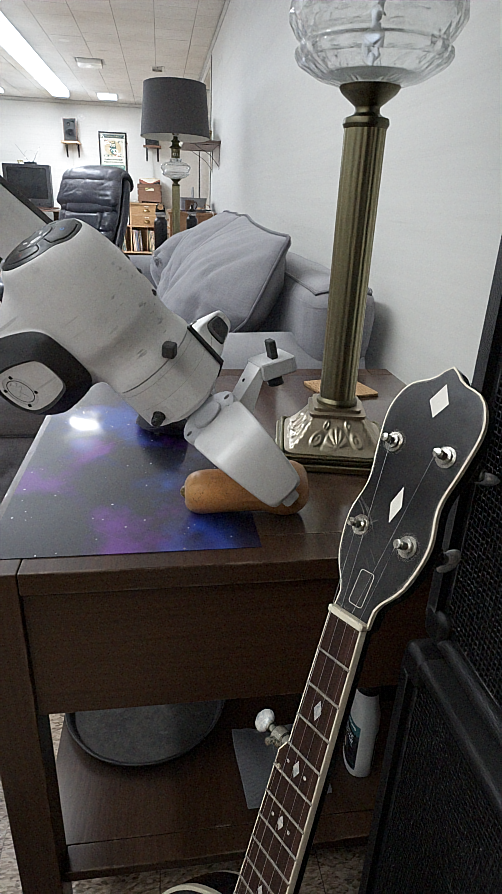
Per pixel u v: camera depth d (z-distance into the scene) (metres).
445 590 0.481
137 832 0.723
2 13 4.448
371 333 1.381
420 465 0.384
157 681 0.570
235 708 0.905
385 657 0.602
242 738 0.839
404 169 1.176
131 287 0.442
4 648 0.521
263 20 2.685
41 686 0.552
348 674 0.377
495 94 0.854
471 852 0.427
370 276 1.380
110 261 0.433
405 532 0.377
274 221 2.523
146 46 5.248
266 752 0.829
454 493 0.368
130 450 0.741
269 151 2.604
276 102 2.429
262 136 2.772
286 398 0.965
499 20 0.841
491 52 0.862
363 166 0.614
